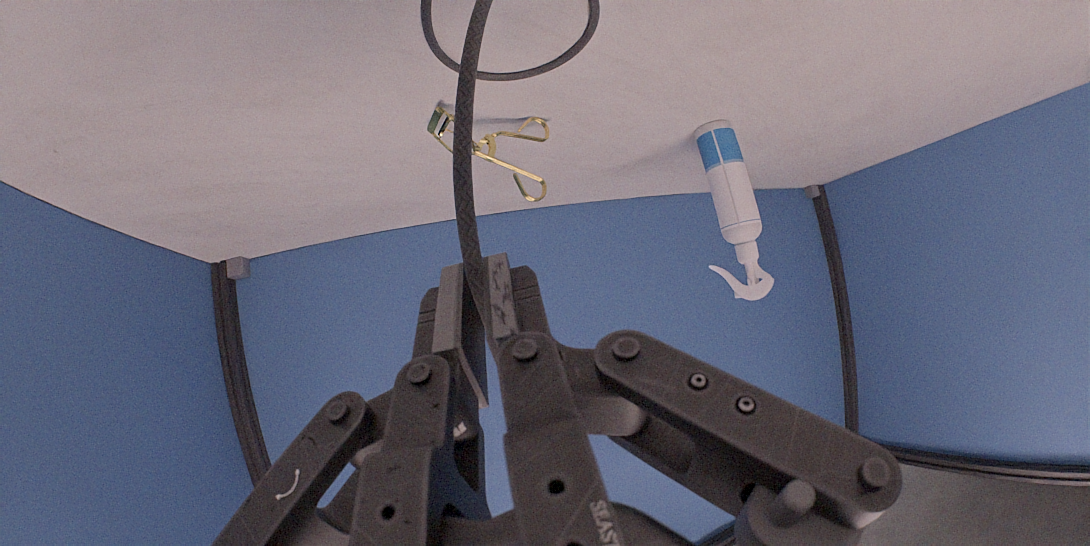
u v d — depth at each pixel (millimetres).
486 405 90
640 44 212
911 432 577
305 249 471
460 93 93
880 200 623
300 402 446
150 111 117
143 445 193
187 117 142
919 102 296
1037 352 274
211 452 311
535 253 569
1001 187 331
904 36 174
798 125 379
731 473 53
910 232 563
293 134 214
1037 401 261
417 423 61
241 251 401
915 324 575
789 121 366
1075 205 167
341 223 426
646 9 177
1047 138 199
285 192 294
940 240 493
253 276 442
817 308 748
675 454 68
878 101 305
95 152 106
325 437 60
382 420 68
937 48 176
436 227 531
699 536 600
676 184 588
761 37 205
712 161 356
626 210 622
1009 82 183
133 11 57
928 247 525
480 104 254
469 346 86
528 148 352
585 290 585
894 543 719
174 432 251
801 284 737
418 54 181
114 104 91
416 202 429
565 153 383
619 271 605
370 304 492
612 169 462
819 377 731
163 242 274
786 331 707
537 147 354
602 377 66
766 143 438
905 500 877
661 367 63
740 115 342
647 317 611
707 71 252
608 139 365
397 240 513
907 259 581
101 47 56
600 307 589
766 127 381
